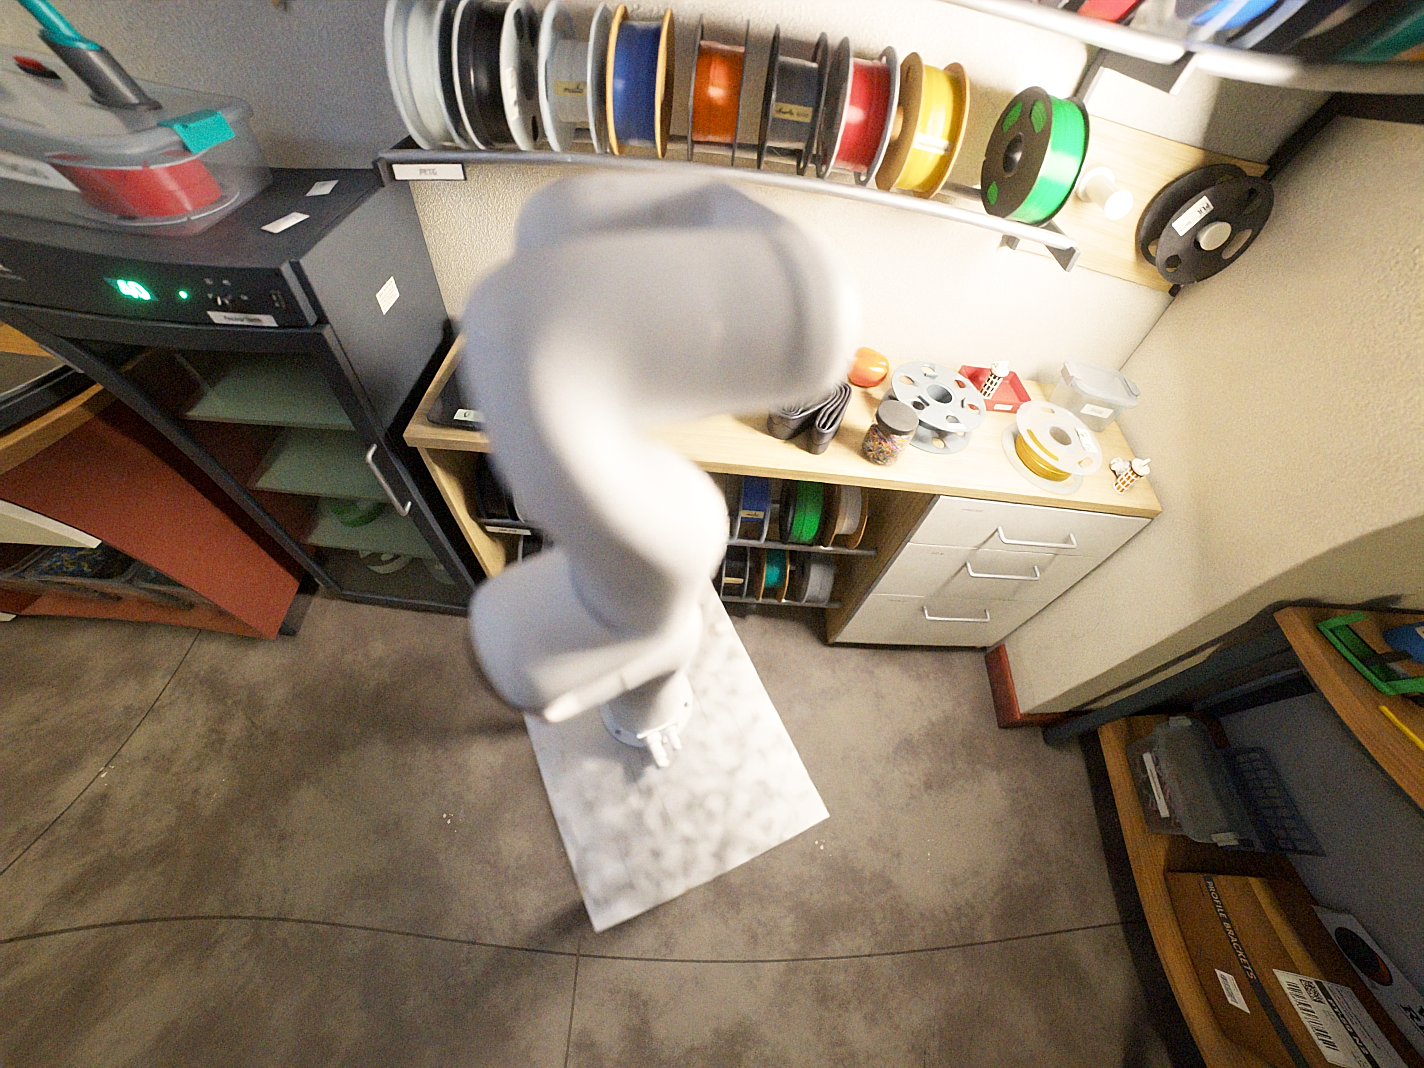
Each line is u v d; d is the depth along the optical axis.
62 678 1.205
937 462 0.946
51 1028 0.883
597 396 0.185
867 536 1.333
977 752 1.447
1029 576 1.196
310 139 0.749
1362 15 0.497
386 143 0.766
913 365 1.005
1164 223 0.797
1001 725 1.482
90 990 0.905
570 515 0.190
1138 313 1.004
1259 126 0.695
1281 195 0.739
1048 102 0.577
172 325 0.635
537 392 0.170
